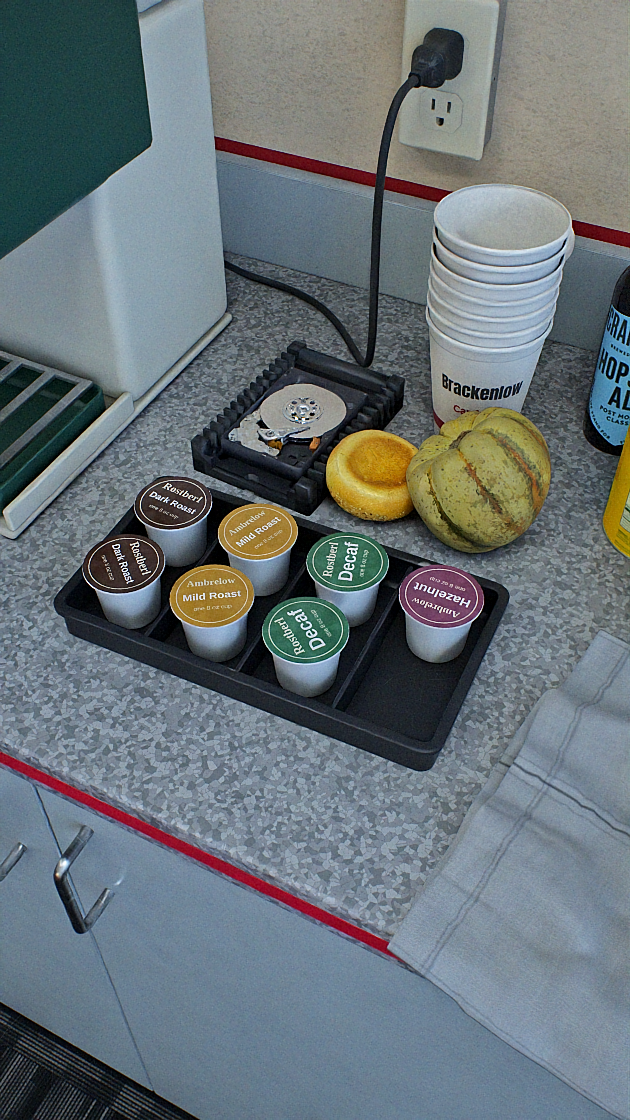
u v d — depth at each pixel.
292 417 0.771
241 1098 1.028
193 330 0.836
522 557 0.704
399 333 0.884
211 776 0.589
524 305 0.658
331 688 0.626
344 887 0.543
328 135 0.867
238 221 0.946
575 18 0.717
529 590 0.684
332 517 0.732
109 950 0.894
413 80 0.703
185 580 0.628
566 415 0.807
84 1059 1.337
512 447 0.643
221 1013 0.861
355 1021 0.719
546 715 0.599
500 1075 0.659
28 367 0.788
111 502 0.744
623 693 0.623
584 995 0.496
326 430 0.762
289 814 0.572
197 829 0.567
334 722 0.582
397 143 0.842
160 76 0.683
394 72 0.804
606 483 0.754
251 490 0.747
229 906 0.685
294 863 0.552
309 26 0.811
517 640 0.655
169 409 0.816
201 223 0.791
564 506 0.738
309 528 0.683
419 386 0.834
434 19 0.734
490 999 0.505
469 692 0.628
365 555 0.641
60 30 0.584
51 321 0.773
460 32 0.730
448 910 0.531
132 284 0.736
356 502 0.698
